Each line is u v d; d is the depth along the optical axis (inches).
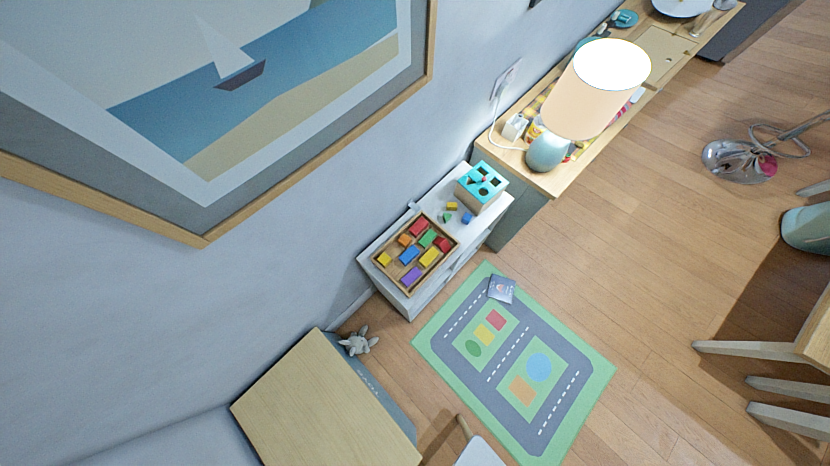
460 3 23.70
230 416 45.22
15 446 22.45
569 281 69.26
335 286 46.34
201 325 26.96
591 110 31.16
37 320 16.84
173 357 27.43
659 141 85.21
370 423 43.56
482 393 59.73
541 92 50.52
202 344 29.33
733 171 80.01
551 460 55.85
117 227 15.90
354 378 45.83
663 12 54.71
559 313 66.32
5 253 13.93
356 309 65.84
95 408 25.09
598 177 80.81
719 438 58.28
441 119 34.35
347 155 25.34
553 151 39.79
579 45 49.57
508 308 66.40
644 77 30.21
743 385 61.66
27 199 13.06
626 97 30.29
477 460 41.13
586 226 74.97
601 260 71.35
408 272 40.01
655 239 73.51
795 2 81.41
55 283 16.01
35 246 14.36
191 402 36.81
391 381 60.82
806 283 69.54
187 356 28.94
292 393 45.16
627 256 71.79
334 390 45.22
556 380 60.78
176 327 24.71
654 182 79.96
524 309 66.32
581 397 59.71
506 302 66.37
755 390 61.40
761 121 86.87
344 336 64.33
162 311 22.30
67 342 18.94
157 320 22.61
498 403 59.09
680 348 63.88
